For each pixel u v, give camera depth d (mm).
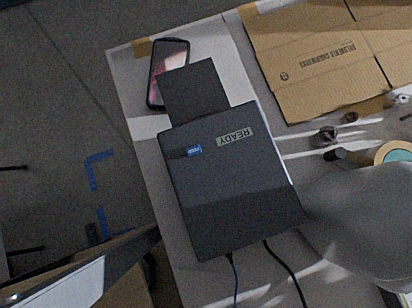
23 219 1436
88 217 1432
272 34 630
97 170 1485
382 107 595
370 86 599
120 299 505
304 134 586
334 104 591
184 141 423
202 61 537
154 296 870
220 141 422
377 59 612
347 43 622
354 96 595
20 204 1453
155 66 605
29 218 1436
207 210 401
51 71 1616
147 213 1431
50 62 1629
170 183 569
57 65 1624
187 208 402
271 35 630
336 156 520
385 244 302
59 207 1446
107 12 1696
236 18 650
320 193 451
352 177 406
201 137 424
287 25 635
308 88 600
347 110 595
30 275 714
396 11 637
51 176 1482
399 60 611
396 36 624
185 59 608
